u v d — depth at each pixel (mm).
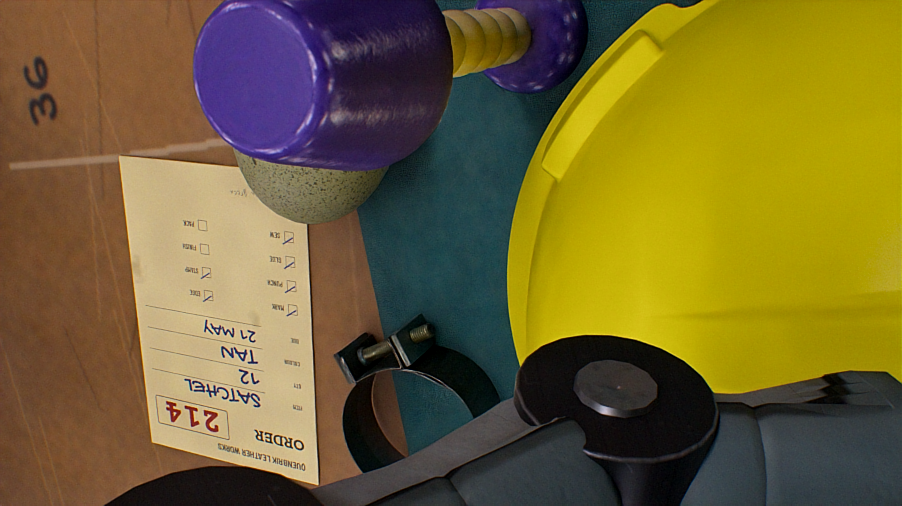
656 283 151
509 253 268
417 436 360
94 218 399
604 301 163
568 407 53
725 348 137
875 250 124
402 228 333
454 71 214
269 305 371
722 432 53
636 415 53
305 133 145
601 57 244
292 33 140
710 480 52
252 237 363
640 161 169
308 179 279
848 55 140
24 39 383
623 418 53
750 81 153
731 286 139
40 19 376
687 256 147
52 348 438
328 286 357
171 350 402
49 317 432
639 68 209
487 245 321
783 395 58
